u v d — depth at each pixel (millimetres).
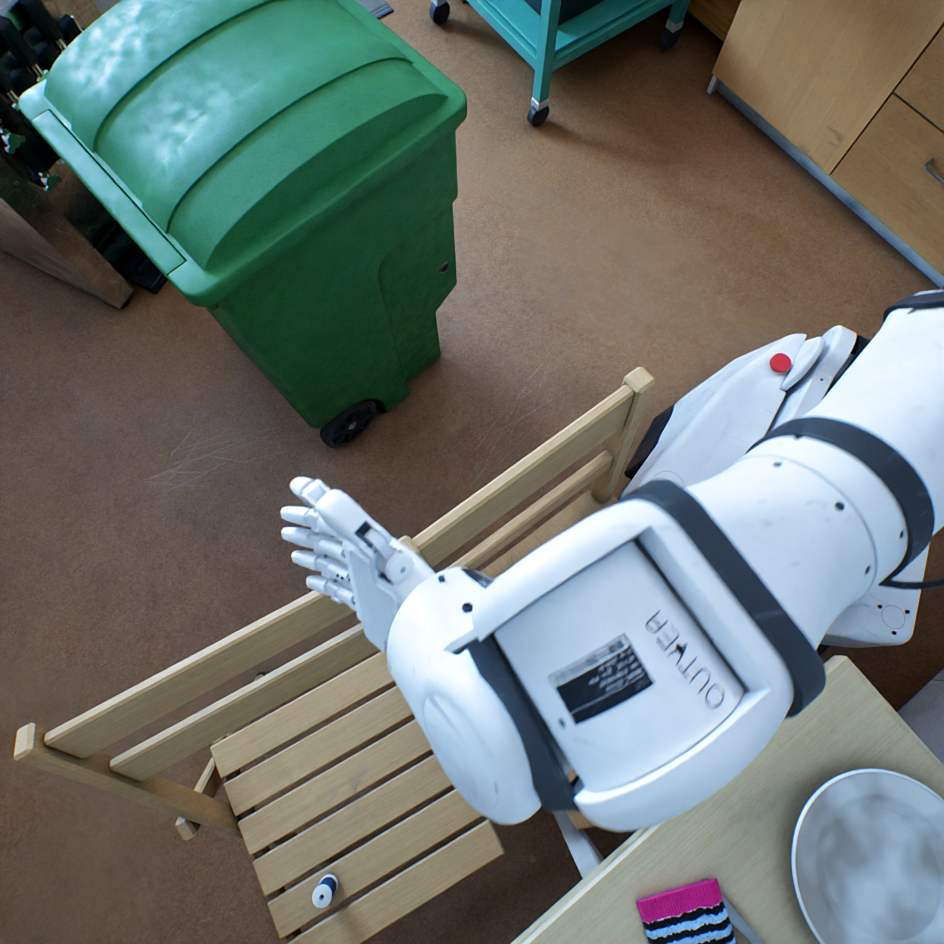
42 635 1406
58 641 1401
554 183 1771
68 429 1561
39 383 1602
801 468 245
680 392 1565
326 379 1207
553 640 206
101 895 1247
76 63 861
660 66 1901
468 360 1602
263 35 850
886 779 613
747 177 1767
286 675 712
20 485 1517
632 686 195
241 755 911
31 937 1227
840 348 1079
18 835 1283
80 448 1544
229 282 801
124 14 866
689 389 1567
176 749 711
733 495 236
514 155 1804
